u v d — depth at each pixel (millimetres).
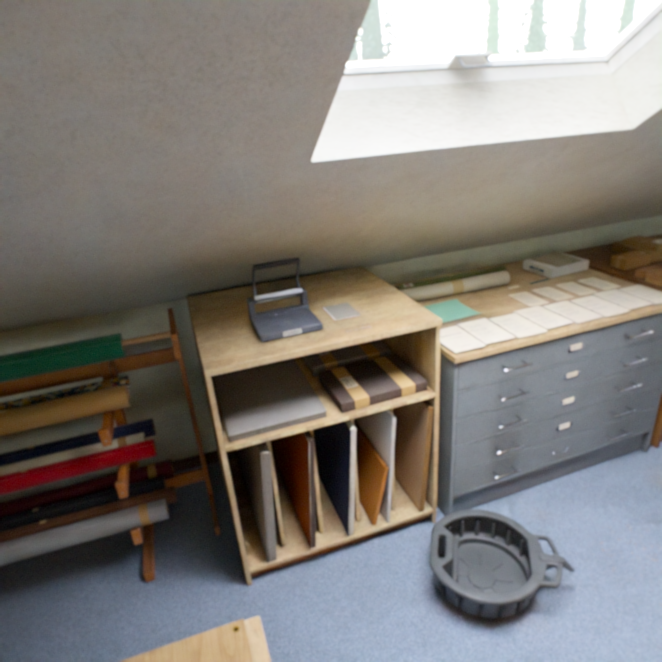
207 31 866
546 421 2313
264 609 1997
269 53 958
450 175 1772
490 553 2162
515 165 1828
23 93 897
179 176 1322
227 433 1859
